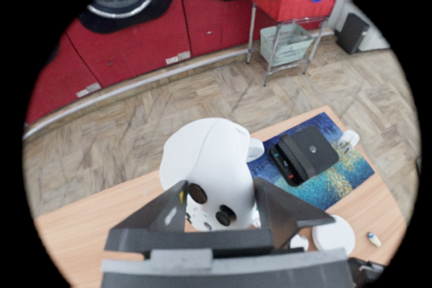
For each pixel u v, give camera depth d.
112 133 1.472
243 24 1.566
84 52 1.203
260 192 0.141
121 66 1.452
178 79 1.707
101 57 1.305
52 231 0.414
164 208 0.096
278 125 0.540
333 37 2.026
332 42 1.975
